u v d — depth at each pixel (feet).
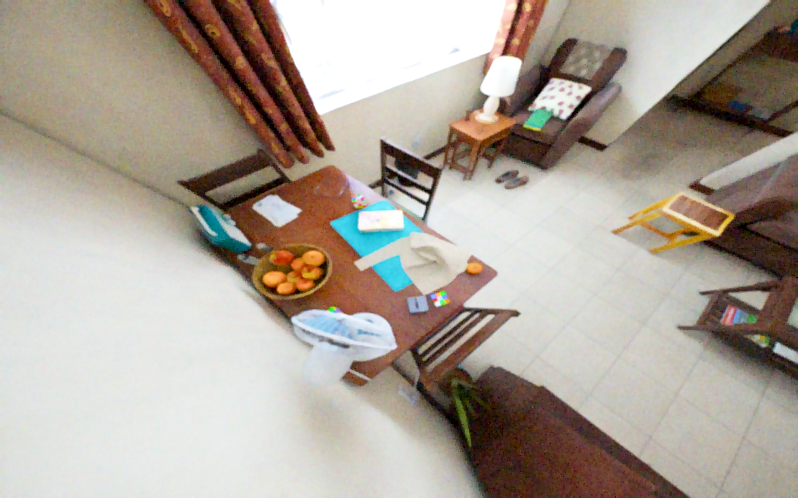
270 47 2.727
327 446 1.357
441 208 6.390
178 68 2.518
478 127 5.522
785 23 6.644
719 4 4.408
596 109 5.393
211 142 3.270
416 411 3.054
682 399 4.267
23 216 1.240
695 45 4.934
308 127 3.420
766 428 4.073
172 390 0.995
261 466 0.983
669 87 5.636
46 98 2.156
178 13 1.968
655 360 4.584
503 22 4.519
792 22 6.570
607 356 4.606
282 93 2.892
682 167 7.365
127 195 2.476
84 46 2.064
